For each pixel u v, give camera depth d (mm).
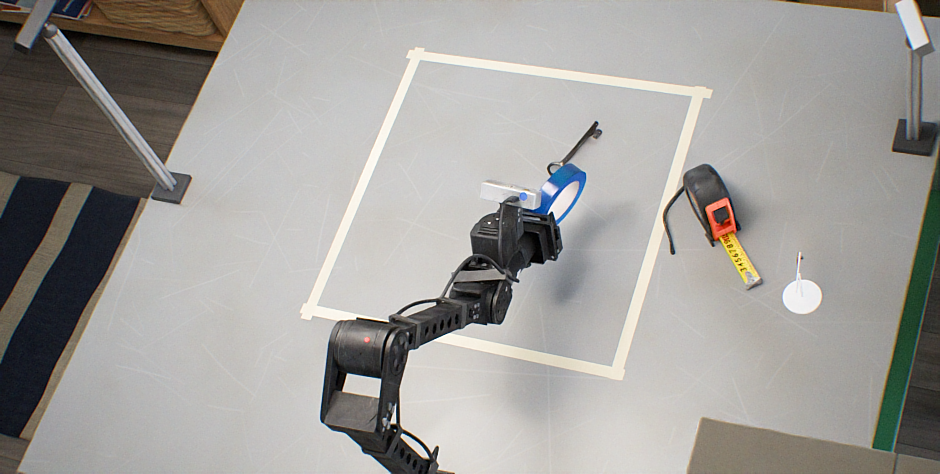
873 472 820
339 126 2727
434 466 2038
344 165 2679
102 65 3950
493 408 2363
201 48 3711
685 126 2540
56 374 3477
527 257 2279
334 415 1821
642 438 2276
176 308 2612
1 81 4013
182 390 2524
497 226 2200
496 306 2171
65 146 3838
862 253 2340
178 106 3811
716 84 2568
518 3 2768
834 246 2358
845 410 2218
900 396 2715
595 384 2340
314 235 2618
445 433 2362
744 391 2273
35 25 2303
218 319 2579
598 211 2499
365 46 2808
